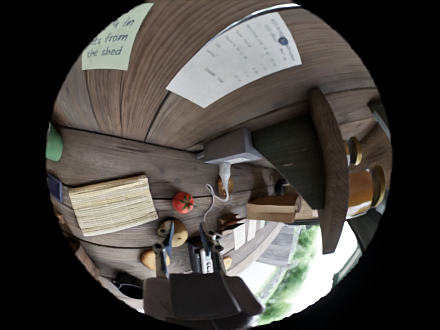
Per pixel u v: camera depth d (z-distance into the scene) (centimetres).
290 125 15.0
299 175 13.2
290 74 7.0
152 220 20.9
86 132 11.0
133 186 19.1
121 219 14.8
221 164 24.8
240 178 49.4
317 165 11.2
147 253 15.7
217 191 38.2
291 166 14.3
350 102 5.7
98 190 12.2
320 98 7.0
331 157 6.4
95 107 7.4
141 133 19.1
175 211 26.1
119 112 10.9
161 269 5.1
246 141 18.7
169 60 6.0
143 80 7.3
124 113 11.6
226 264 31.6
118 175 17.4
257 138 19.5
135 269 11.0
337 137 5.9
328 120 6.6
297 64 5.4
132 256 12.8
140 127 16.7
